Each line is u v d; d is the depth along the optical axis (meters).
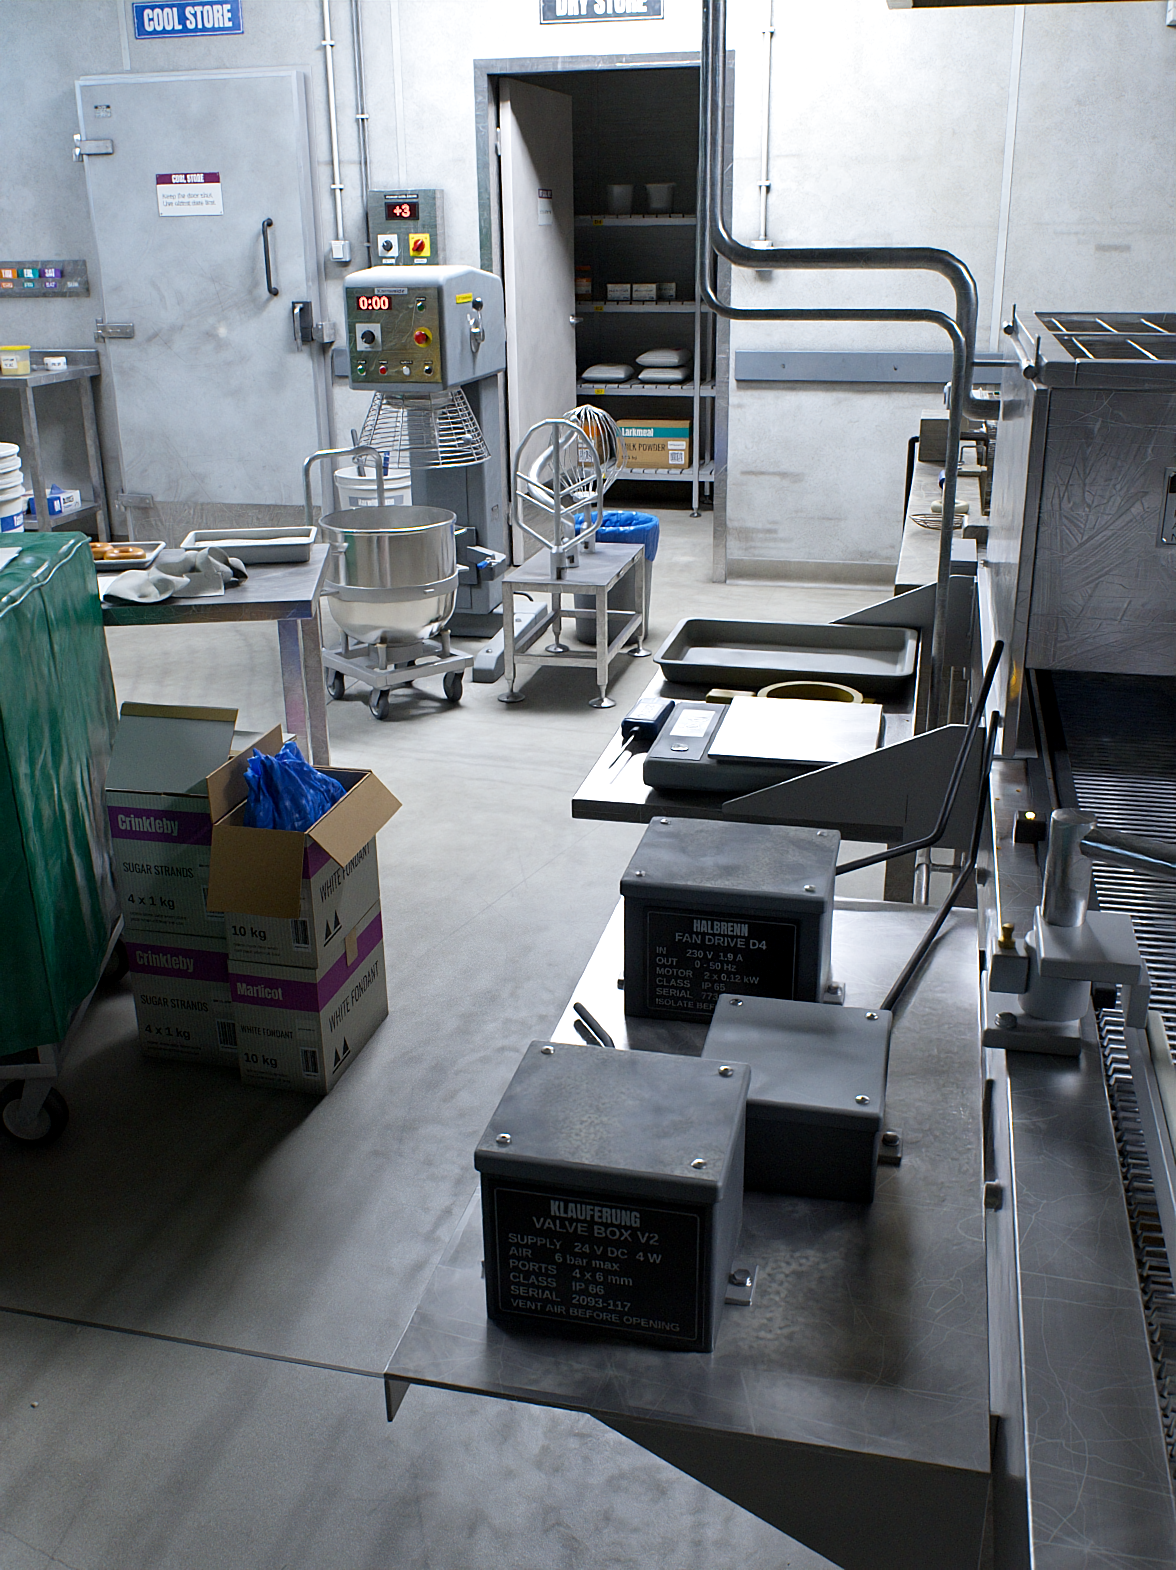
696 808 1.405
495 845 3.670
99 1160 2.438
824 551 6.182
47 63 6.200
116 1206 2.322
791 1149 0.782
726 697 1.681
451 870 3.530
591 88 7.596
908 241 5.675
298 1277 2.160
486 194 5.975
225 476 6.590
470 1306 0.712
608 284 7.536
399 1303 2.106
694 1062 0.736
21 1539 1.723
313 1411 1.912
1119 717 1.358
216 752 2.532
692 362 7.978
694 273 7.809
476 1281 0.729
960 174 5.548
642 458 7.805
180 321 6.378
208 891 2.466
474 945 3.160
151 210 6.230
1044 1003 0.791
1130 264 5.522
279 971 2.545
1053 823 0.768
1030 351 1.302
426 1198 2.335
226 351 6.378
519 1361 0.676
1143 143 5.367
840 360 5.868
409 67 5.870
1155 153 5.370
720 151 1.673
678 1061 0.737
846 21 5.451
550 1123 0.687
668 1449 0.697
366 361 4.718
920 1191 0.792
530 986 2.986
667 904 0.937
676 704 1.600
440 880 3.477
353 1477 1.809
